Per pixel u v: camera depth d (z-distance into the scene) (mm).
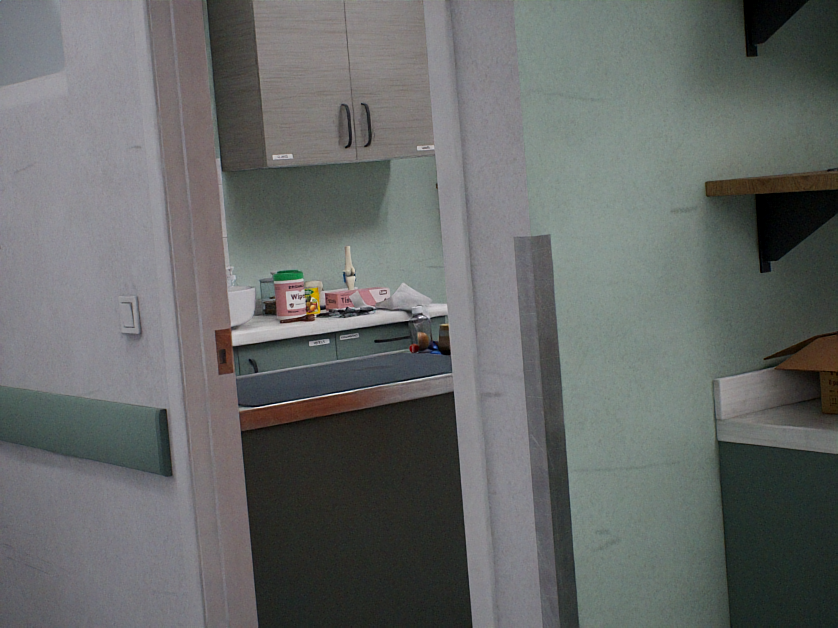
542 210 2427
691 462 2641
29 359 4038
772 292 2760
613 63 2514
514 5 2385
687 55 2618
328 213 6166
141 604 3670
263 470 3580
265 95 5596
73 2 3596
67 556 3986
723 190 2614
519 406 2481
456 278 2554
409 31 5983
